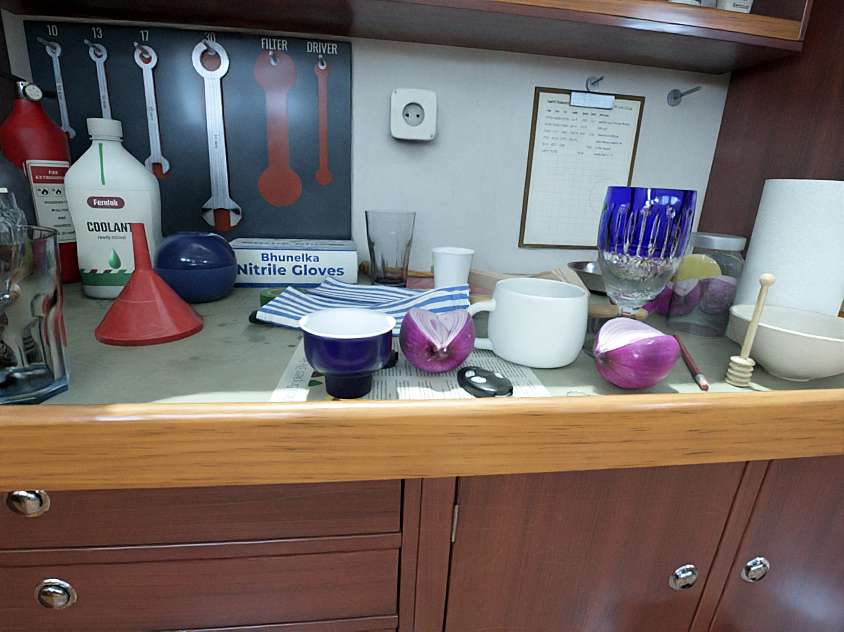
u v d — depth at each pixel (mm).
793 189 476
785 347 405
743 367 413
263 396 358
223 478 300
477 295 562
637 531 419
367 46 765
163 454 289
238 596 381
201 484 300
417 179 847
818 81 684
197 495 345
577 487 392
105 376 377
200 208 797
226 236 818
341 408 299
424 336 378
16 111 602
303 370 407
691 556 440
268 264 693
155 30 704
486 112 825
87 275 591
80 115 727
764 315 496
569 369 442
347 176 813
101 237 578
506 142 846
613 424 328
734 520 432
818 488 435
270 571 377
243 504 353
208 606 381
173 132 753
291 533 367
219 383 376
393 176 839
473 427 313
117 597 366
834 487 438
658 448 341
